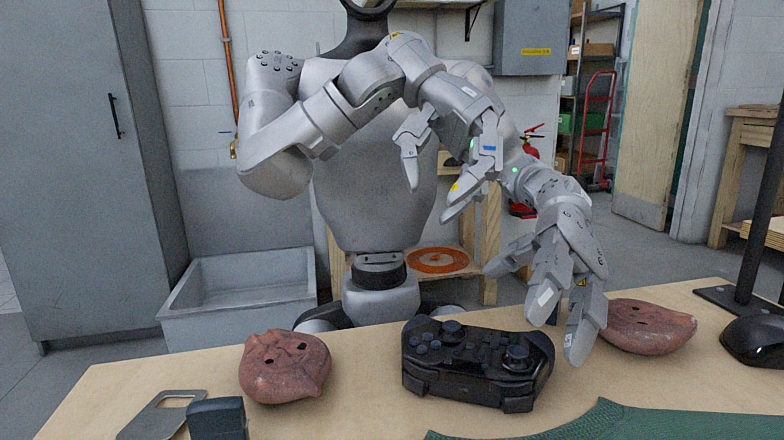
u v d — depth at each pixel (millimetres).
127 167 1645
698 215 2788
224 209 2101
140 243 1739
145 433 325
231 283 2180
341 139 443
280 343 401
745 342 401
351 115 424
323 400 368
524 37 2055
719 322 470
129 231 1716
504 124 644
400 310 684
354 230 628
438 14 2058
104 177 1638
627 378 386
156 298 1820
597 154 4656
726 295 518
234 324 1654
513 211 2331
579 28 4767
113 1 1520
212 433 291
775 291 2188
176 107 1926
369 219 623
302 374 355
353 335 463
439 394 364
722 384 375
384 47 432
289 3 1903
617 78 4167
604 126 4294
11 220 1611
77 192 1632
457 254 2256
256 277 2200
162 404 368
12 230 1622
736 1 2390
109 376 407
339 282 1904
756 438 313
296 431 336
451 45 2115
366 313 676
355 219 621
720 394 364
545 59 2111
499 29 2066
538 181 537
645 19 3015
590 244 410
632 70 3178
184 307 1809
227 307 1623
